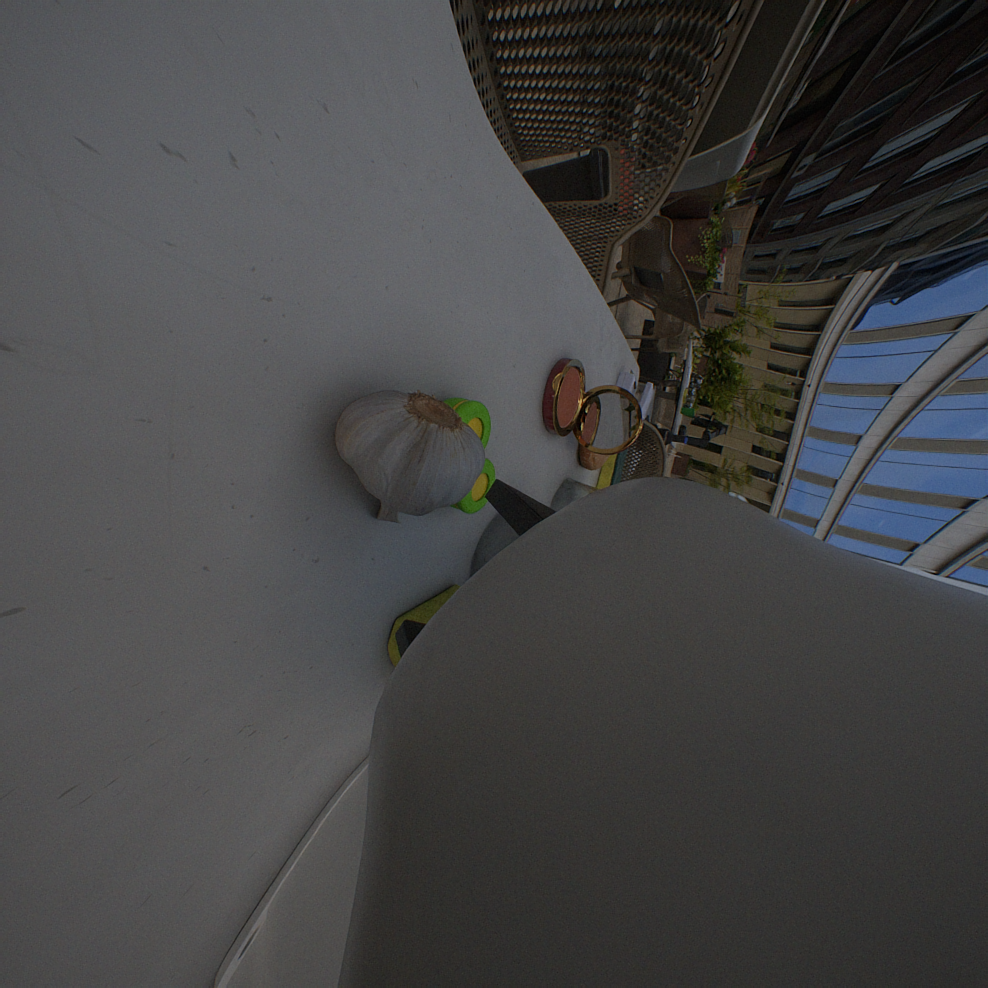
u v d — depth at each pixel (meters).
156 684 0.091
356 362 0.134
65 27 0.061
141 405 0.071
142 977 0.129
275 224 0.084
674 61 1.380
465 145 0.131
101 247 0.063
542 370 0.275
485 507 0.261
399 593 0.202
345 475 0.147
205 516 0.094
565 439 0.364
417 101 0.107
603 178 0.890
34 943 0.099
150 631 0.085
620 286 2.653
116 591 0.077
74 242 0.061
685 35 0.408
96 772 0.090
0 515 0.064
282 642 0.133
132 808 0.100
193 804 0.114
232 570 0.106
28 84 0.059
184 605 0.091
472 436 0.138
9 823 0.084
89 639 0.077
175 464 0.081
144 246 0.066
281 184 0.081
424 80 0.107
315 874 0.168
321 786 0.176
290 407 0.115
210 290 0.076
